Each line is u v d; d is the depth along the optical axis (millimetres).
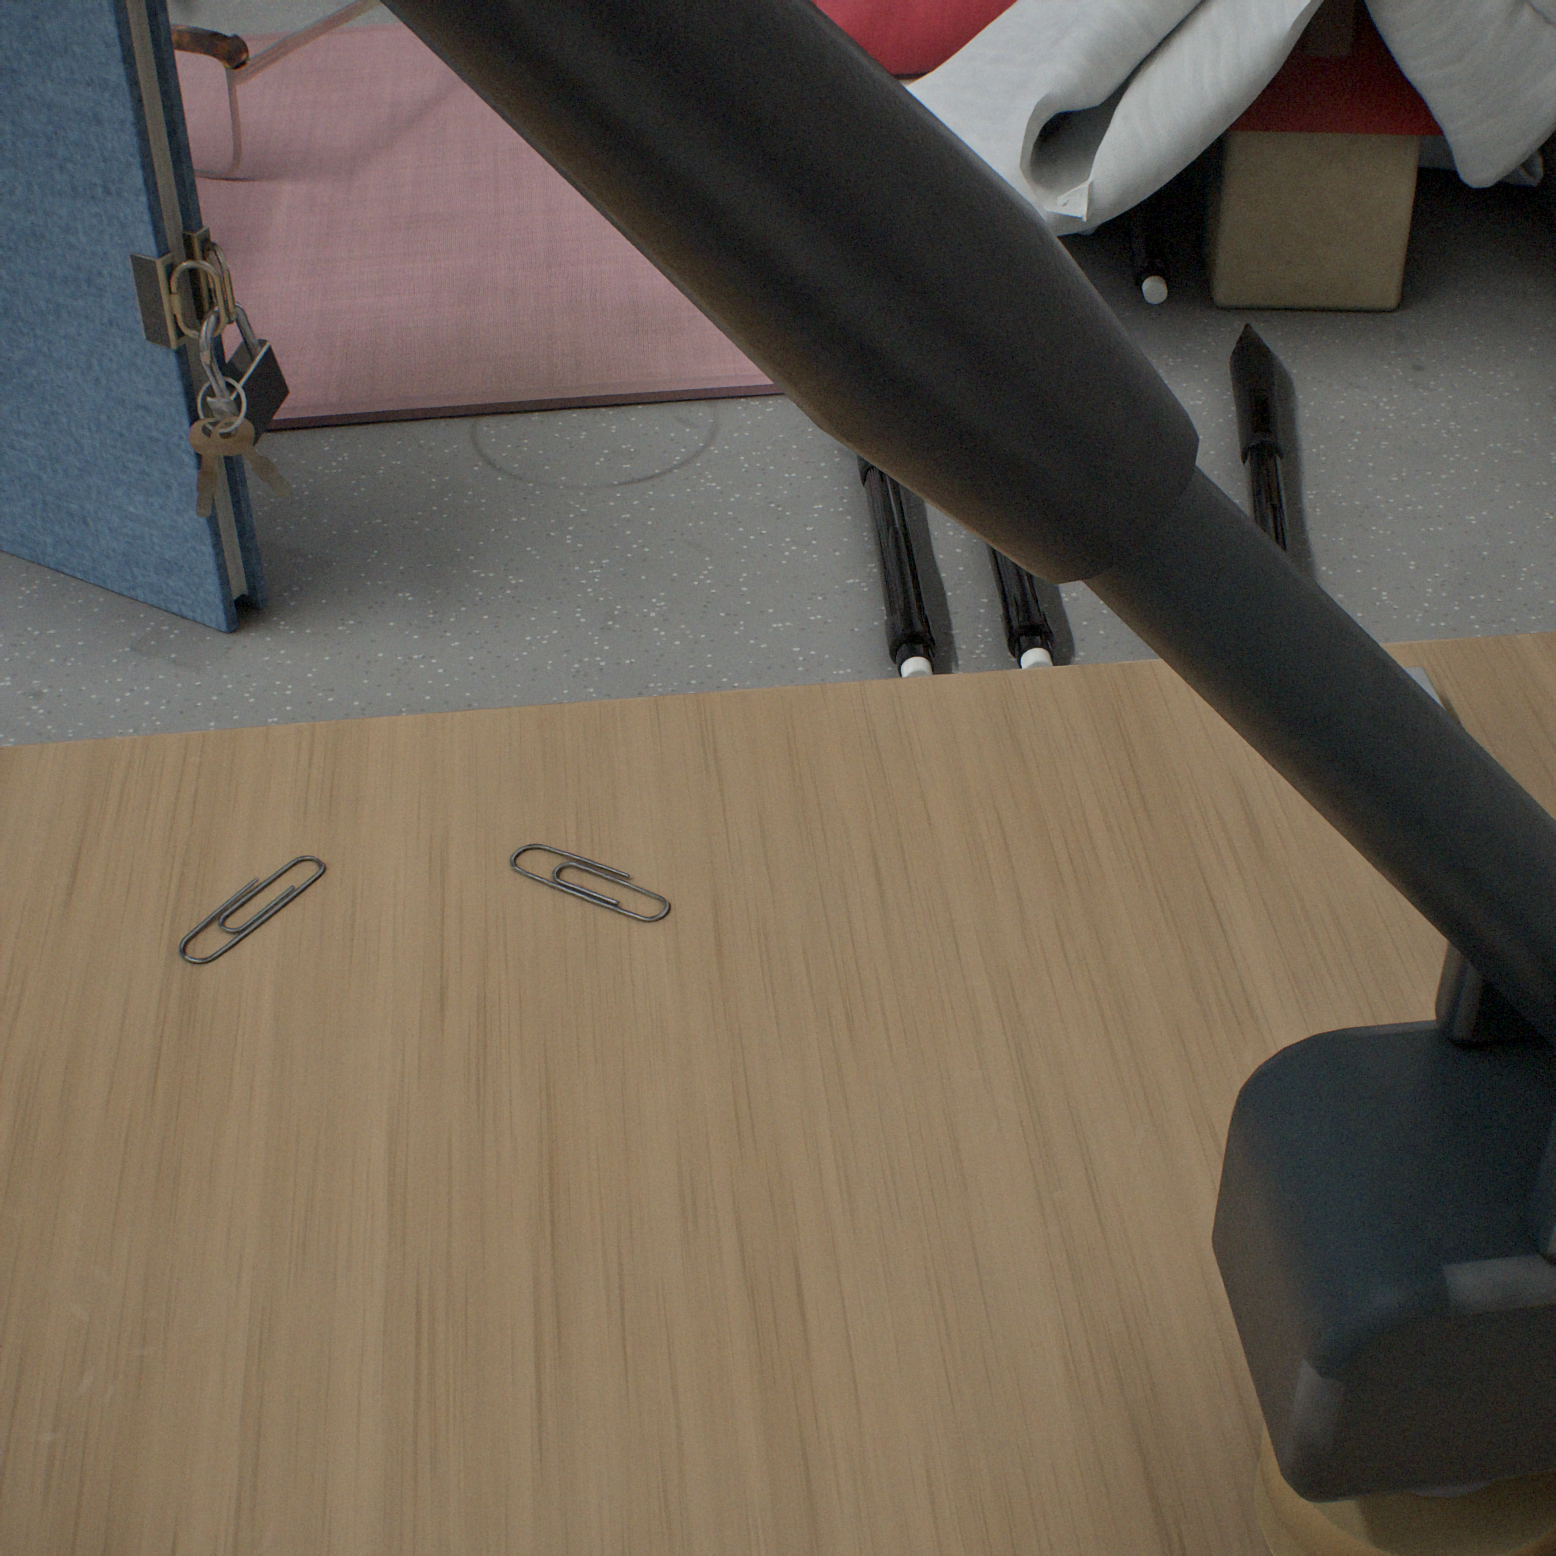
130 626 526
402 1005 397
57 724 498
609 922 413
